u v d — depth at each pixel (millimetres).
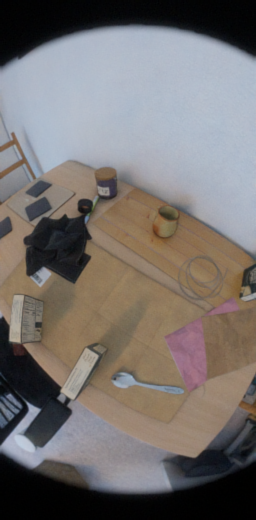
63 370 279
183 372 288
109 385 269
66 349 299
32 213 479
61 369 279
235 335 331
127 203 526
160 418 233
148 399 257
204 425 219
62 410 265
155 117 324
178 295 377
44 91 366
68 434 577
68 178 597
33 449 299
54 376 269
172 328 337
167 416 235
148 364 297
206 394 263
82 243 424
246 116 191
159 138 375
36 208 491
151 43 115
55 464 330
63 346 302
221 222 470
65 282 375
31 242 398
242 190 341
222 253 449
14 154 1088
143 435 211
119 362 296
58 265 395
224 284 400
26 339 242
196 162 371
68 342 307
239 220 416
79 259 389
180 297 374
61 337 311
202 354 307
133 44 128
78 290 368
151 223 487
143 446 571
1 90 373
